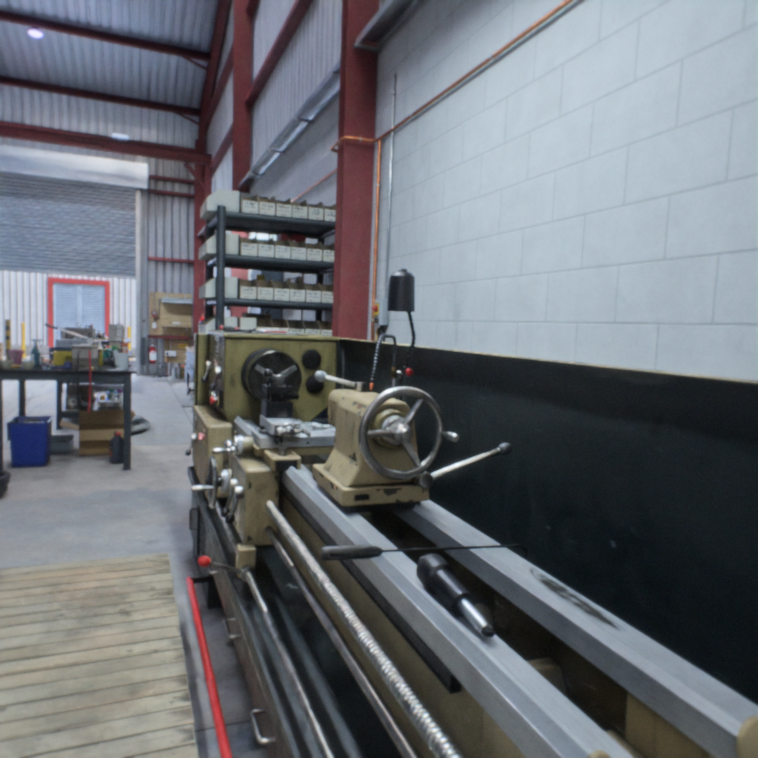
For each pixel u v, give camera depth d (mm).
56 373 5443
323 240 5533
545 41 2649
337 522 1560
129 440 5697
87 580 3108
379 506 1672
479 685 917
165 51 12262
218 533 2669
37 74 13112
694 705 863
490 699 890
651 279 2097
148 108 14036
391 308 2289
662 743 933
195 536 3500
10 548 3756
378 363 2913
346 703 1790
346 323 4539
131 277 14558
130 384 5656
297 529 1983
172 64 12881
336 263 4624
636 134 2169
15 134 11901
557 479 1688
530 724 802
